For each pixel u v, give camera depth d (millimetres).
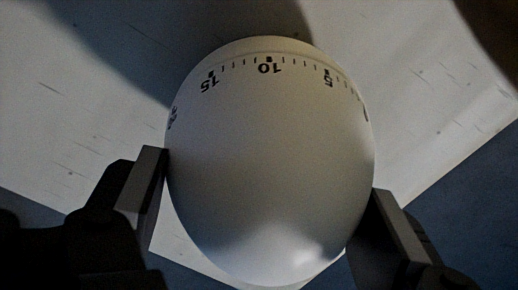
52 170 195
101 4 155
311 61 134
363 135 130
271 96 121
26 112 179
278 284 122
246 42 141
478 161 1332
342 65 169
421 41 164
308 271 120
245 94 123
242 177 114
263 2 155
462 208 1439
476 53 167
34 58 166
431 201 1420
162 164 125
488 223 1479
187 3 155
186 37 162
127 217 99
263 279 119
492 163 1337
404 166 196
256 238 113
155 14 157
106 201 112
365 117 136
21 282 88
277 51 135
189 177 122
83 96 175
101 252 87
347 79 141
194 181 121
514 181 1378
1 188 1368
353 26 160
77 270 82
